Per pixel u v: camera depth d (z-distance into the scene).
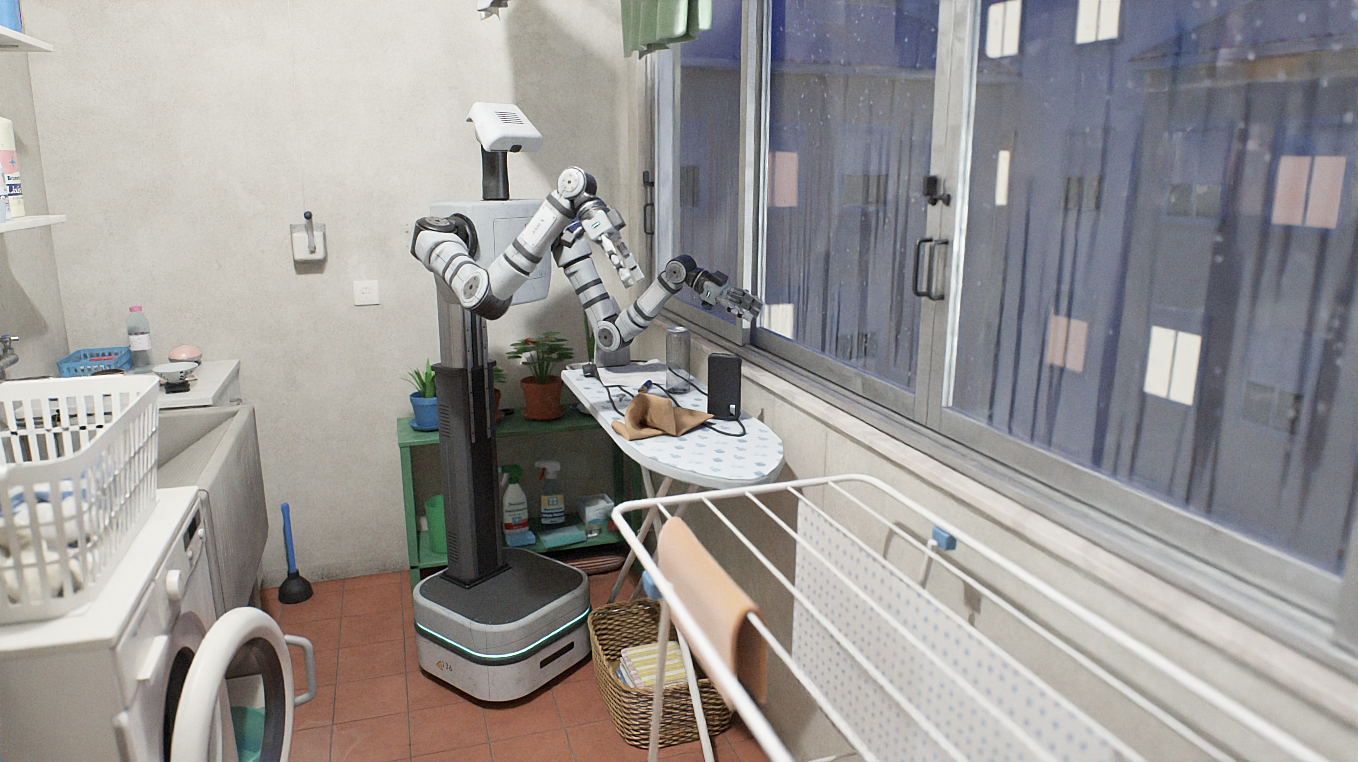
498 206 2.129
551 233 1.751
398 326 2.955
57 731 1.123
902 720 1.182
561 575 2.563
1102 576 1.077
